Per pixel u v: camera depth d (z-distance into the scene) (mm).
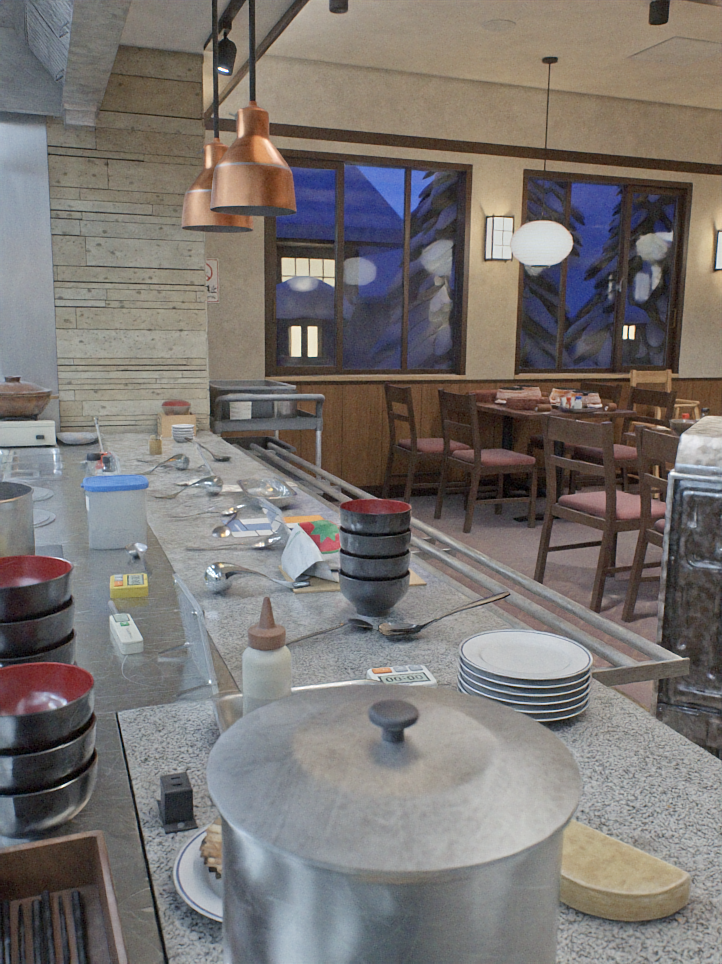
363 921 422
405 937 422
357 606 1374
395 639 1272
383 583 1338
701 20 4787
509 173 6218
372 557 1335
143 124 3436
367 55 5491
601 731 997
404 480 6344
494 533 5291
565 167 6361
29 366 3441
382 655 1218
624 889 674
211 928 664
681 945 653
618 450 5694
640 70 5729
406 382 6219
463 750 499
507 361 6467
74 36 2330
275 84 5566
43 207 3362
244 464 2847
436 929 423
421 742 506
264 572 1616
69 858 695
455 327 6389
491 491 6607
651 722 1022
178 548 1779
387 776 469
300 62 5595
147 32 3210
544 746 522
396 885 416
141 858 750
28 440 3149
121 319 3529
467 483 5904
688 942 656
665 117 6574
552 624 1568
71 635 912
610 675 1334
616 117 6433
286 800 455
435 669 1172
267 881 444
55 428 3514
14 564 920
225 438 4664
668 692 2278
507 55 5451
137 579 1495
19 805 723
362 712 546
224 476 2620
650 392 5865
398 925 421
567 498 4118
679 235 6841
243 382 4655
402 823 434
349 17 4816
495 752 499
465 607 1290
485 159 6138
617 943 654
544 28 4949
